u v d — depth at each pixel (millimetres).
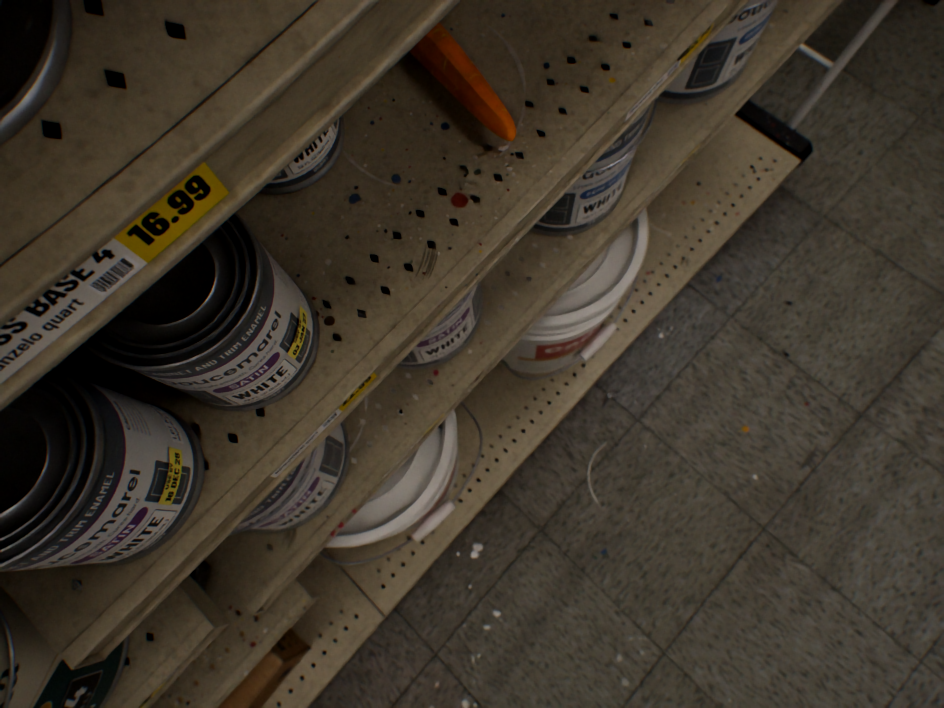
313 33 230
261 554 751
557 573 1325
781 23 897
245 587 743
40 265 212
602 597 1310
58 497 354
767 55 886
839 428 1374
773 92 1586
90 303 237
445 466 905
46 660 545
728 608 1295
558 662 1284
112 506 381
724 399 1401
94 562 422
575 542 1339
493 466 1268
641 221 987
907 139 1535
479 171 528
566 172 525
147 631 651
